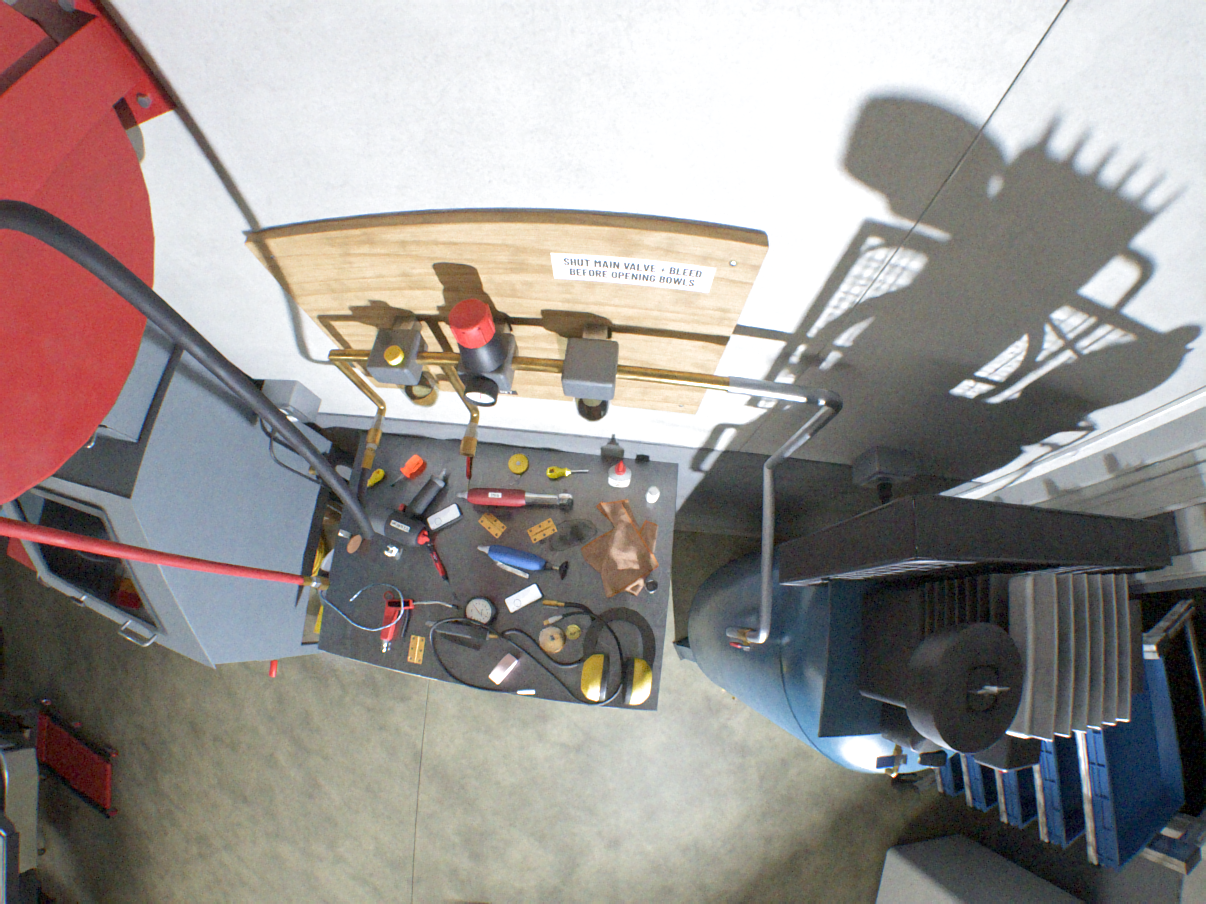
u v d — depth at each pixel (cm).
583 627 96.1
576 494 105.1
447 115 29.0
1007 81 17.6
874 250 37.0
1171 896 50.4
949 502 34.7
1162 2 8.6
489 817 155.7
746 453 95.0
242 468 79.3
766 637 70.4
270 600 89.6
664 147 31.0
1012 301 37.2
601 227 38.6
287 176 33.7
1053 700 23.1
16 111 11.8
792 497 124.4
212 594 71.0
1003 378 51.0
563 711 170.3
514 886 145.4
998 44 15.7
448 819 154.8
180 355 59.5
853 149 27.4
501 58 24.3
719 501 137.7
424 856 148.7
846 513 135.6
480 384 51.2
